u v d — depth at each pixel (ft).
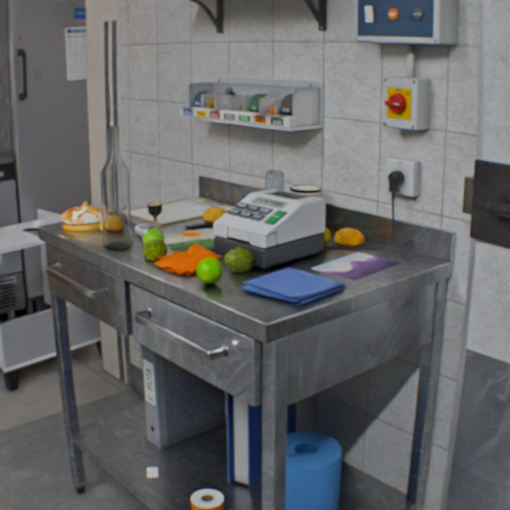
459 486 5.499
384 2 5.209
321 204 5.584
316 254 5.712
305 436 5.994
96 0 8.870
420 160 5.616
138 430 7.340
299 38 6.338
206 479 6.494
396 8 5.139
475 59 5.042
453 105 5.276
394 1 5.138
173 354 5.185
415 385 6.083
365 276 5.172
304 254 5.557
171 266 5.275
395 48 5.571
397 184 5.628
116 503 7.326
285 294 4.679
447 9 4.938
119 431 7.307
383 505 6.076
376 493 6.258
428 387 5.733
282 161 6.820
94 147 9.532
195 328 4.902
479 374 5.184
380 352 5.187
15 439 8.495
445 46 5.214
